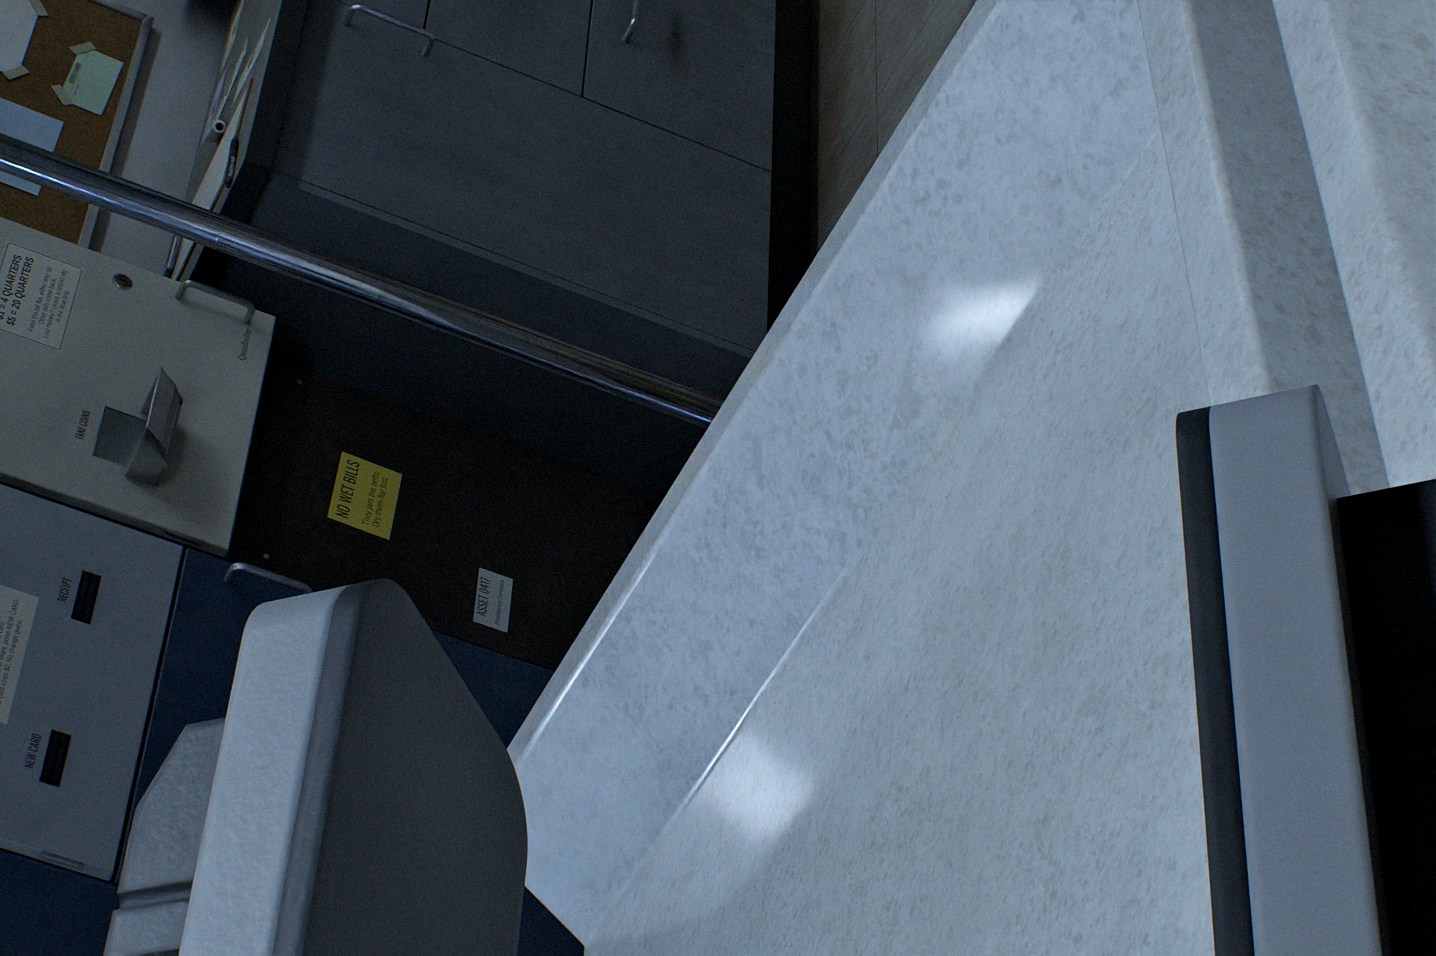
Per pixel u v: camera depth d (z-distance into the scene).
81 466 3.787
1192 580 0.131
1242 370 0.964
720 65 4.787
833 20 5.003
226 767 0.144
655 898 1.602
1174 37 1.111
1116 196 1.327
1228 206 1.019
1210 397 0.980
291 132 4.197
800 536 1.493
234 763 0.144
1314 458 0.133
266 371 4.125
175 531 3.788
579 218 4.364
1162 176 1.286
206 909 0.138
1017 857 1.193
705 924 1.514
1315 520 0.131
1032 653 1.247
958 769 1.278
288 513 3.969
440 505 4.109
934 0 4.518
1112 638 1.179
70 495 3.748
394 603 0.152
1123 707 1.149
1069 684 1.202
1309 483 0.132
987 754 1.255
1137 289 1.271
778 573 1.510
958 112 1.347
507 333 1.898
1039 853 1.175
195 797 0.149
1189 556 0.132
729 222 4.523
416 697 0.153
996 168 1.352
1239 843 0.121
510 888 0.160
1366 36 0.978
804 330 1.436
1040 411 1.327
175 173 4.793
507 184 4.340
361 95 4.322
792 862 1.428
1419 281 0.880
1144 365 1.238
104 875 3.308
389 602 0.152
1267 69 1.096
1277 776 0.122
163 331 4.012
